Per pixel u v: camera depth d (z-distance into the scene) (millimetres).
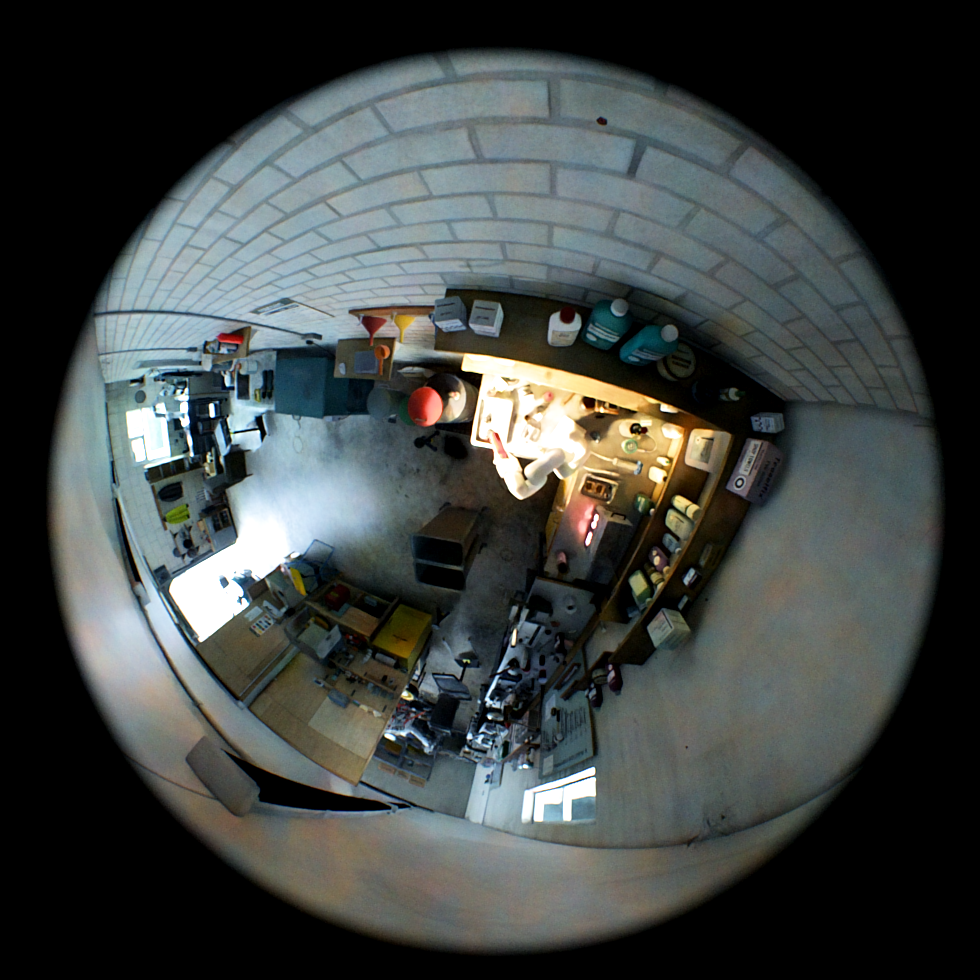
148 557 1896
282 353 1555
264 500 3459
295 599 3123
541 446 1460
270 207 140
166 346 597
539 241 332
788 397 449
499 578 2955
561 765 1196
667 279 318
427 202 239
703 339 469
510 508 2591
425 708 4633
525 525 2630
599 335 516
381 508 2915
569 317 445
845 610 191
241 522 3990
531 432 1419
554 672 2205
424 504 2771
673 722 632
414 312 802
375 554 3232
